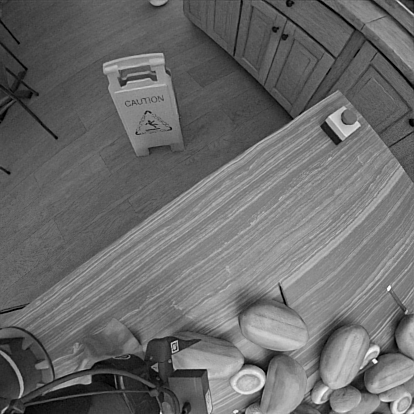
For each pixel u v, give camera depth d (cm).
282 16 84.7
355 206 53.8
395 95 66.5
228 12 110.7
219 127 140.3
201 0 119.5
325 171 55.6
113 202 129.8
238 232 52.3
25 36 162.5
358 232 52.5
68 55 154.3
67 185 131.5
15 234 124.4
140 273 50.0
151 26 160.1
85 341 42.1
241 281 50.0
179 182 132.7
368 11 57.8
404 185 55.3
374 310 48.3
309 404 43.2
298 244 51.8
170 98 97.5
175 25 160.3
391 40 54.8
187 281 49.9
